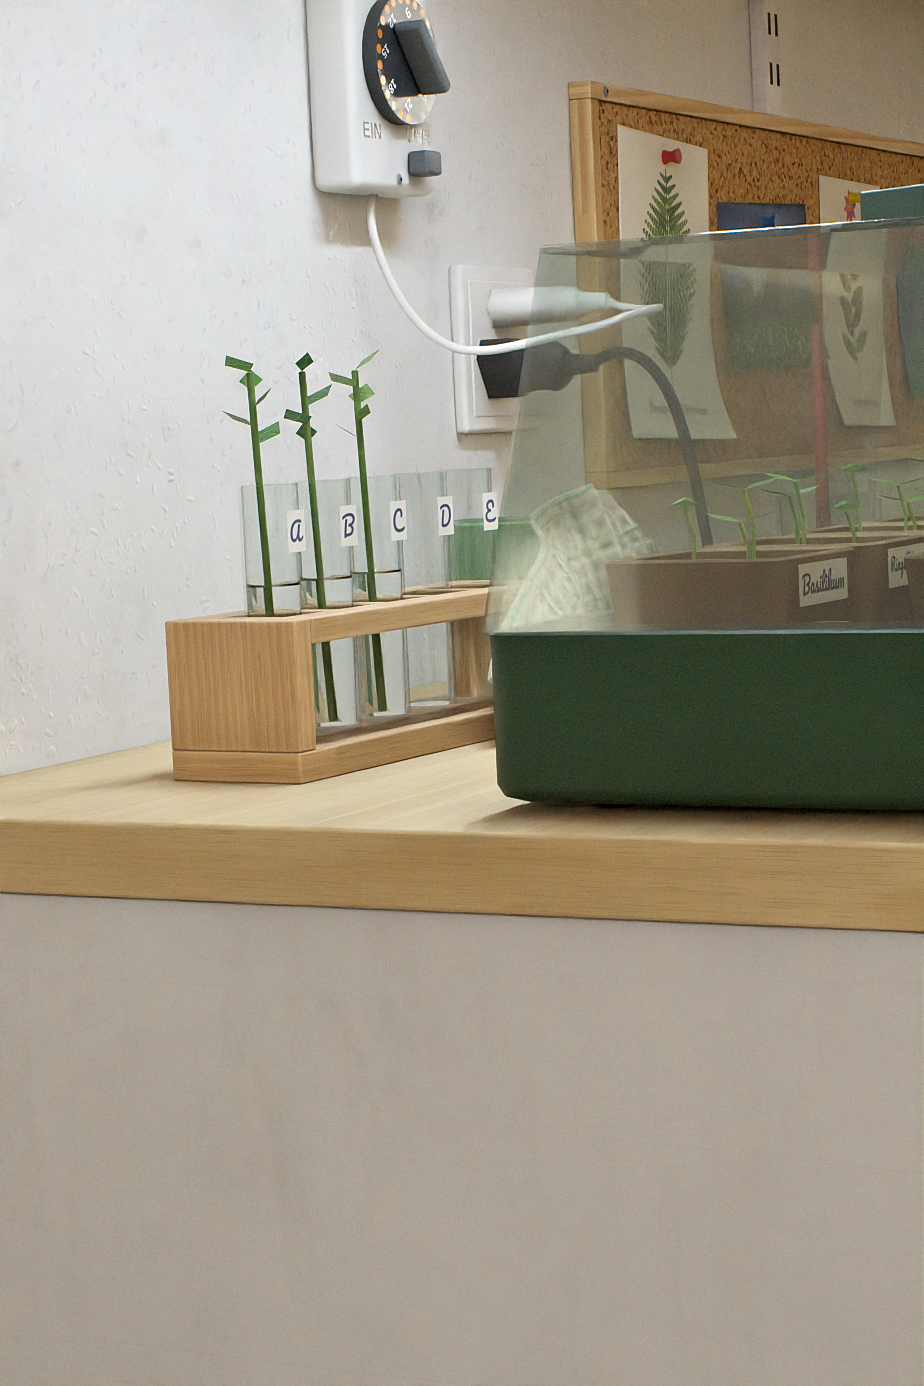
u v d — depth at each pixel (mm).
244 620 1104
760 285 1859
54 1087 1050
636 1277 947
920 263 2136
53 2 1207
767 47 1873
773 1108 918
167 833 1009
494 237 1561
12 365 1184
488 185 1555
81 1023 1041
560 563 1266
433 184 1445
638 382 1690
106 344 1243
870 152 2044
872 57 2083
